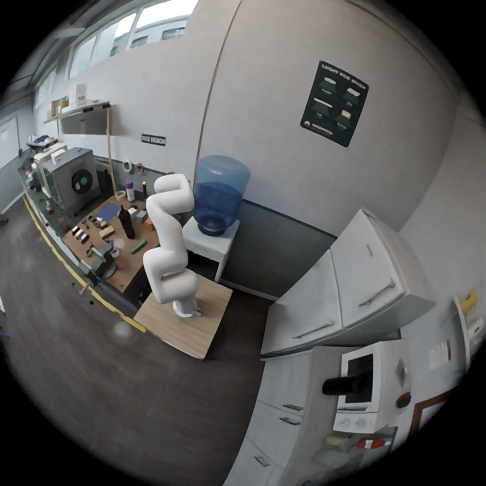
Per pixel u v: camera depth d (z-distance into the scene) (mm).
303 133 686
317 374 473
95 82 563
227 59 505
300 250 1170
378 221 664
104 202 1062
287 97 588
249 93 619
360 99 457
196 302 741
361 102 465
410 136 424
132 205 1112
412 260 488
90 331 842
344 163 708
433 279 379
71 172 710
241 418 680
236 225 1038
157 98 696
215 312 737
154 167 1029
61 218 685
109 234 855
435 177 440
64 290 945
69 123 835
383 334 543
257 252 1297
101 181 1265
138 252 860
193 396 784
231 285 1708
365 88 402
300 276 1359
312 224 1006
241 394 881
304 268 1282
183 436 421
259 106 655
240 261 1422
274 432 354
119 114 781
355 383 324
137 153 979
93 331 860
